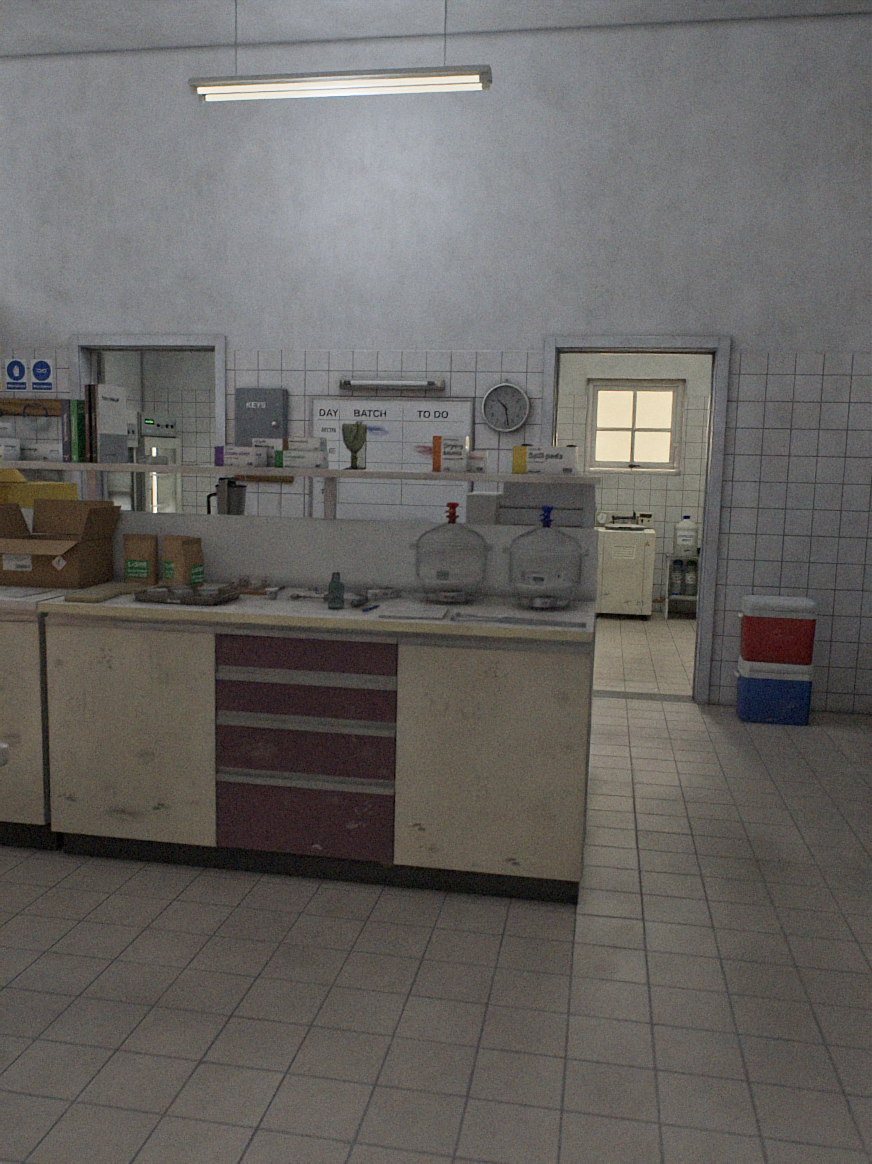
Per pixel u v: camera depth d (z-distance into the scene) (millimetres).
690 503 9057
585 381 9092
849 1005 2528
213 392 9724
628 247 5465
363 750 3063
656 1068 2246
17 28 5547
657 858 3444
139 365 9786
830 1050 2331
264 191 5781
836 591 5493
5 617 3221
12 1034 2316
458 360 5699
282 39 5608
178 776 3186
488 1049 2301
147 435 8561
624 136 5396
